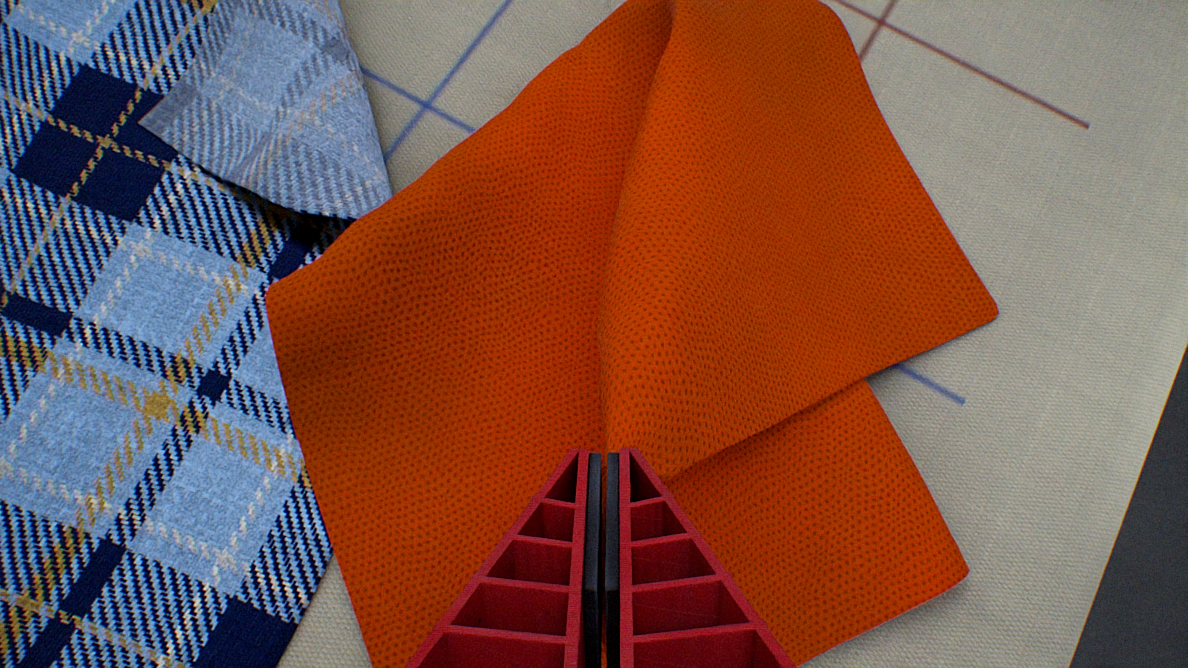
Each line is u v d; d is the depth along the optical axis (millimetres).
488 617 122
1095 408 245
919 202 261
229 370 232
